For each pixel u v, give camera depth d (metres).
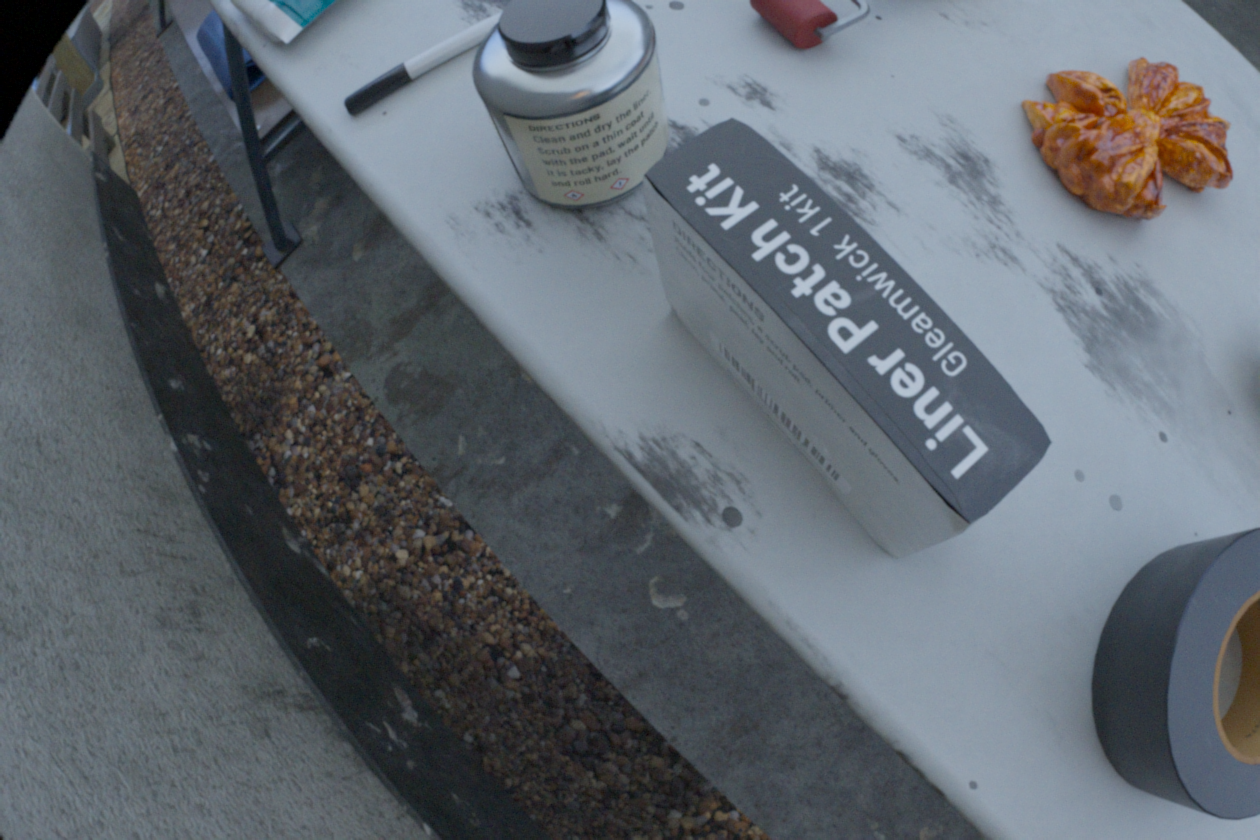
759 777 1.024
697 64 0.384
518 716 1.041
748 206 0.237
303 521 1.092
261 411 1.125
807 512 0.341
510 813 0.967
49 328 0.587
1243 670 0.321
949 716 0.324
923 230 0.364
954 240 0.363
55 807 0.243
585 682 1.049
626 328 0.356
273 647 0.767
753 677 1.049
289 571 0.941
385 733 0.846
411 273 1.160
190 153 1.245
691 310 0.318
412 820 0.749
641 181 0.359
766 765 1.027
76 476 0.537
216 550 0.790
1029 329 0.355
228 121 1.255
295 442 1.114
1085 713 0.323
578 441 1.107
